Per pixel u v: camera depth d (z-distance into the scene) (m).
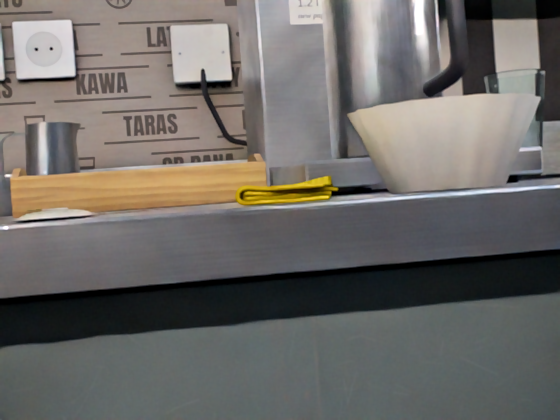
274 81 0.905
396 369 0.483
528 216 0.454
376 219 0.439
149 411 0.459
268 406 0.470
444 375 0.488
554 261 0.500
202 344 0.464
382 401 0.482
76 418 0.452
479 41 1.191
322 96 0.914
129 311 0.457
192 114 1.121
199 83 1.116
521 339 0.496
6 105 1.079
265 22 0.903
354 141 0.763
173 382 0.461
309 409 0.474
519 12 1.201
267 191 0.486
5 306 0.445
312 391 0.474
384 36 0.746
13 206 0.708
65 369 0.451
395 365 0.483
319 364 0.475
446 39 1.182
